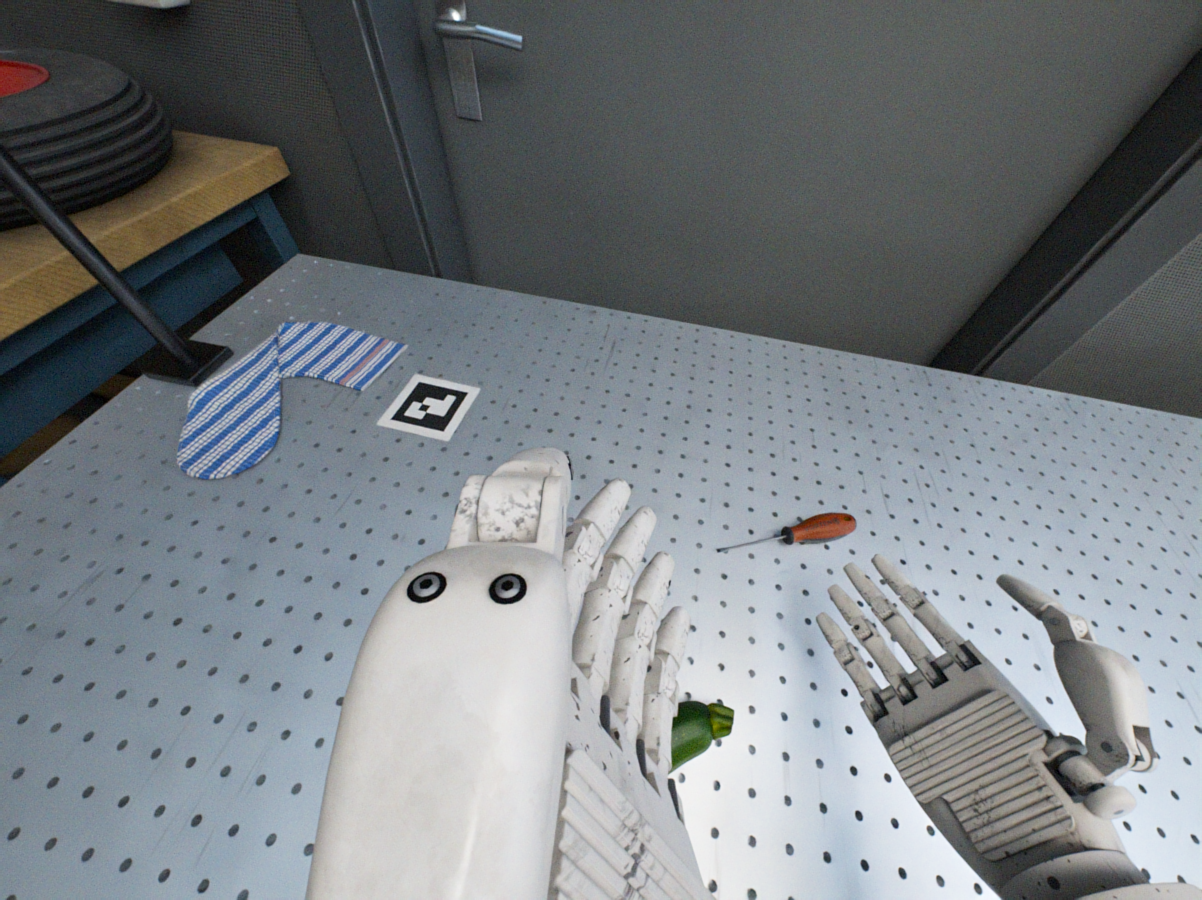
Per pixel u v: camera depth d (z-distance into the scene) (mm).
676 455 462
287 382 477
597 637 124
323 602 340
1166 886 145
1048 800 182
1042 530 443
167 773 269
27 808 253
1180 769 319
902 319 777
